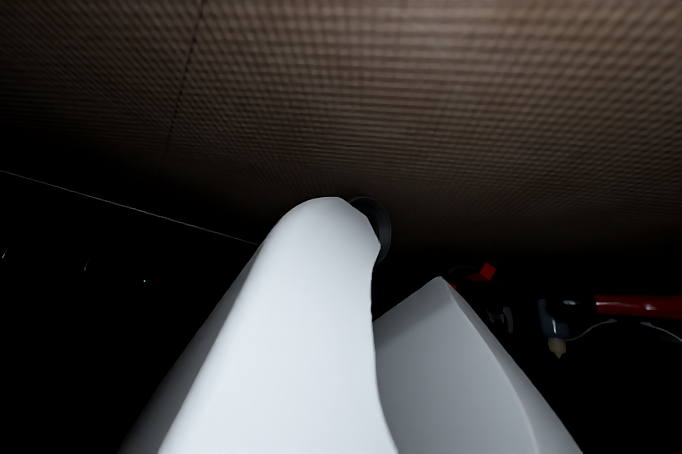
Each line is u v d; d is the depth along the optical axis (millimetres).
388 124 81
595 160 83
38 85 89
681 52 50
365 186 123
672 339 384
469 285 347
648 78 56
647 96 60
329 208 62
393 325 96
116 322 9949
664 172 83
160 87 81
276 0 52
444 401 61
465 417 54
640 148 75
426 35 54
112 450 559
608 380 1668
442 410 60
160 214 233
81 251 1412
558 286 269
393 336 88
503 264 219
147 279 10225
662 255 149
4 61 80
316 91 73
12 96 97
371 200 133
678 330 382
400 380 75
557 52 54
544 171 92
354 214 76
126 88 84
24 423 487
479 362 59
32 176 184
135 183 166
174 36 63
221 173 133
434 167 100
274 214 184
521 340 2081
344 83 69
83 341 9321
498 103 68
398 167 103
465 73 61
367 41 57
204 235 294
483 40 54
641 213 109
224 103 83
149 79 78
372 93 71
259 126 92
